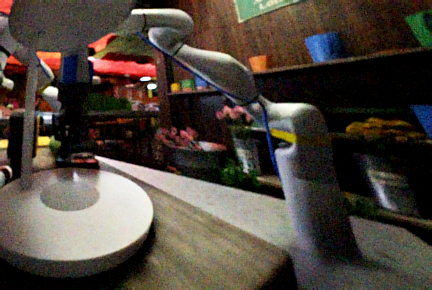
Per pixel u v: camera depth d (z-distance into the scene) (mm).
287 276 132
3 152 469
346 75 962
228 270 125
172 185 693
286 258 138
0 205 180
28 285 114
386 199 679
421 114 721
